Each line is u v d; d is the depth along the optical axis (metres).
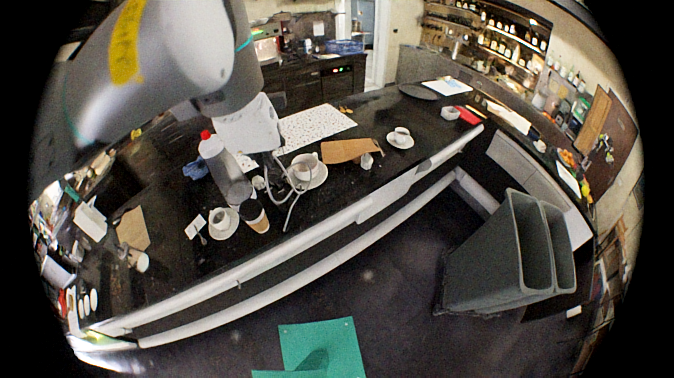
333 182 0.633
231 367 0.788
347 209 0.612
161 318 0.523
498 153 1.060
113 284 0.316
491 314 0.859
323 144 0.755
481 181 1.312
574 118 0.889
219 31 0.072
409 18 2.409
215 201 0.592
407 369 0.807
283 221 0.543
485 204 1.292
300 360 0.882
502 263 0.558
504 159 1.031
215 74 0.079
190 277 0.414
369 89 3.300
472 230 1.446
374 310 1.117
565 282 0.347
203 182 0.653
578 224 0.498
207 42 0.061
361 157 0.664
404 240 1.446
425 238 1.443
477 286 0.686
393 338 0.974
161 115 1.254
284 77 1.697
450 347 0.856
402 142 0.701
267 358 0.881
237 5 0.103
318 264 1.015
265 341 0.965
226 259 0.462
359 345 0.961
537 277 0.447
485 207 1.327
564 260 0.416
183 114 0.170
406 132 0.734
